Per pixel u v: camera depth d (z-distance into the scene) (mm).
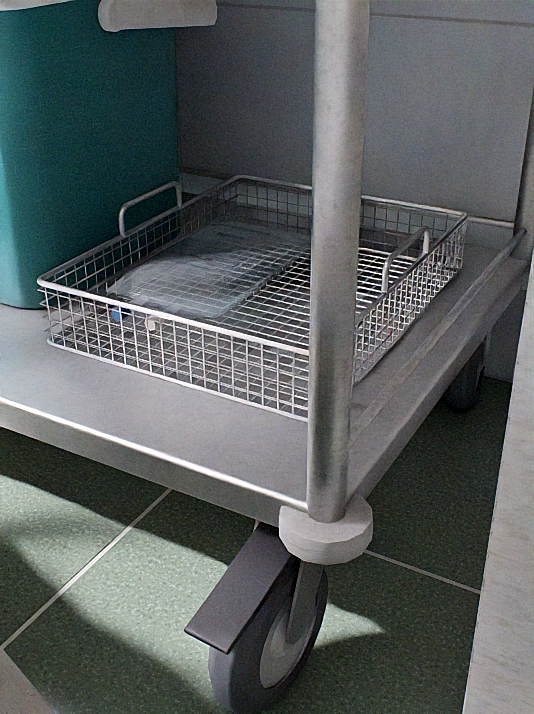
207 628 541
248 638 560
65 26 700
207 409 631
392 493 847
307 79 996
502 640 457
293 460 575
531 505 411
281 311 772
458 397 924
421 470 880
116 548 781
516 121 900
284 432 604
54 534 798
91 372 679
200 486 575
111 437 602
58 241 758
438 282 816
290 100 1018
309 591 602
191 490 582
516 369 384
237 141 1079
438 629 694
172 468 581
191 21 829
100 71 751
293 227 956
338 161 418
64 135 731
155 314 639
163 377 666
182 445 591
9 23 655
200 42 1044
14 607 718
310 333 476
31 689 485
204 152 1111
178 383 660
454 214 826
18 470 884
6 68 669
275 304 777
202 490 576
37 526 808
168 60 835
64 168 741
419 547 779
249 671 566
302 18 967
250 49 1015
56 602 723
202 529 803
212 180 1123
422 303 785
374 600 723
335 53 394
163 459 582
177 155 894
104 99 765
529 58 867
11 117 688
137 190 843
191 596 728
